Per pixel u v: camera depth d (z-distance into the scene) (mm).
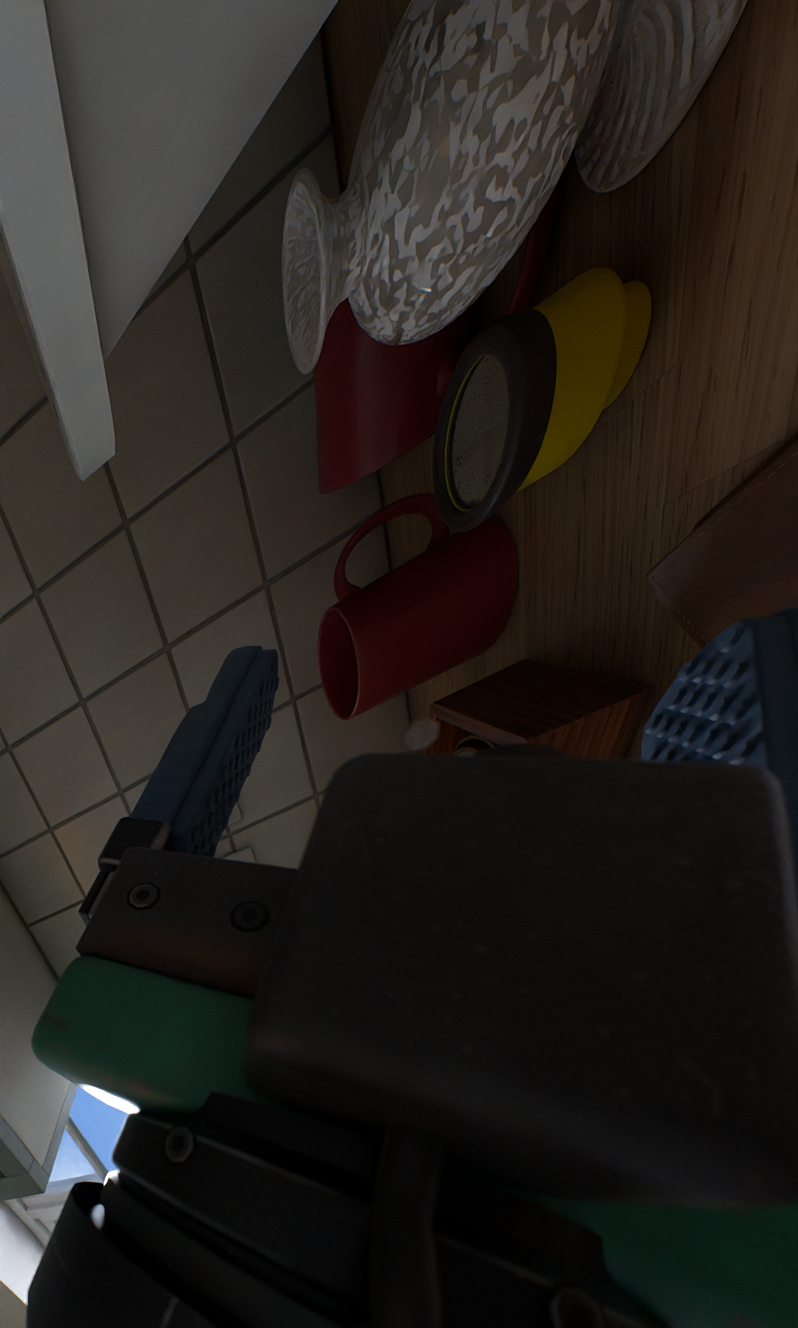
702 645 174
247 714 80
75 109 92
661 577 172
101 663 429
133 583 395
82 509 374
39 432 354
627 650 218
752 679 55
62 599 408
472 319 233
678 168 150
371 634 283
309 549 368
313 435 335
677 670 201
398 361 227
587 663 239
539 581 249
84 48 86
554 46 127
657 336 169
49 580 403
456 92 134
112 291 129
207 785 72
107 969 50
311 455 341
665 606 176
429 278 162
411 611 274
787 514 138
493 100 133
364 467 261
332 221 158
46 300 105
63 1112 521
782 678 53
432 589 269
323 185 281
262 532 367
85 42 85
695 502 175
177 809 70
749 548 149
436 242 154
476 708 267
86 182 104
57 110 78
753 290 144
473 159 140
